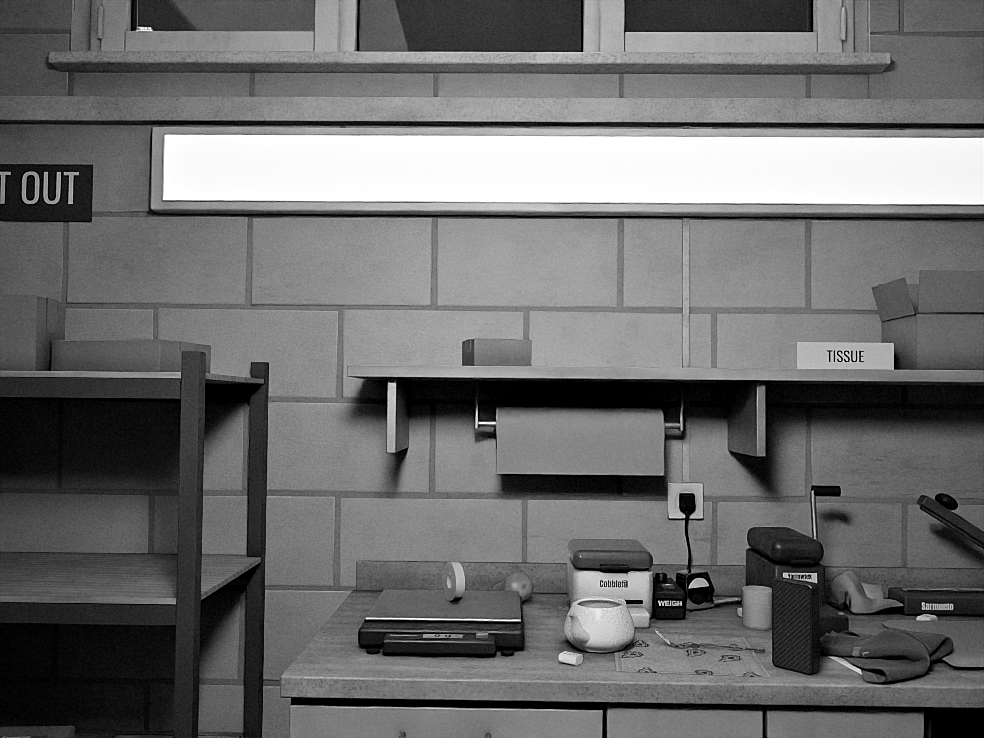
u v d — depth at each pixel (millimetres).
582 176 2090
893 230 2127
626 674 1472
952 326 1876
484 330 2138
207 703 2118
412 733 1451
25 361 1811
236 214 2159
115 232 2162
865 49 2165
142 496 2138
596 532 2116
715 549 2111
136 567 1946
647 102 2118
